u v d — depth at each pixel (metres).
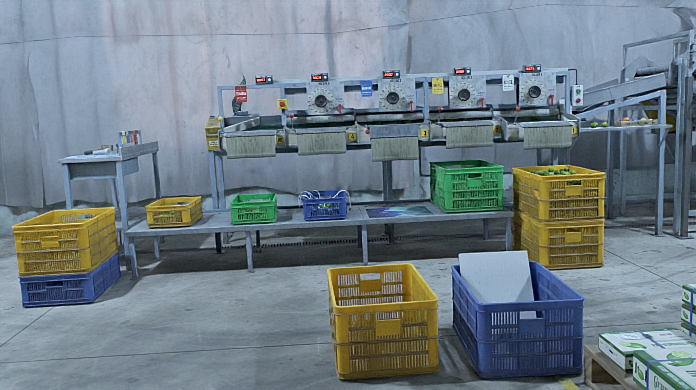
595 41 5.993
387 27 5.880
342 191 4.548
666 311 3.071
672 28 5.911
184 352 2.814
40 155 5.819
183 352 2.815
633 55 5.992
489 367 2.385
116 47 5.764
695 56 4.397
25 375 2.635
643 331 2.243
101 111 5.761
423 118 4.625
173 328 3.142
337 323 2.410
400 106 4.482
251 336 2.980
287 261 4.457
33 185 5.831
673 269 3.810
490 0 5.890
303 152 4.267
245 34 5.810
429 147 6.086
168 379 2.530
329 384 2.418
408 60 5.934
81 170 4.321
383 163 5.152
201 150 5.926
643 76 5.201
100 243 3.816
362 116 4.594
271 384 2.441
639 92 4.624
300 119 4.569
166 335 3.045
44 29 5.709
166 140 5.883
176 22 5.745
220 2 5.725
